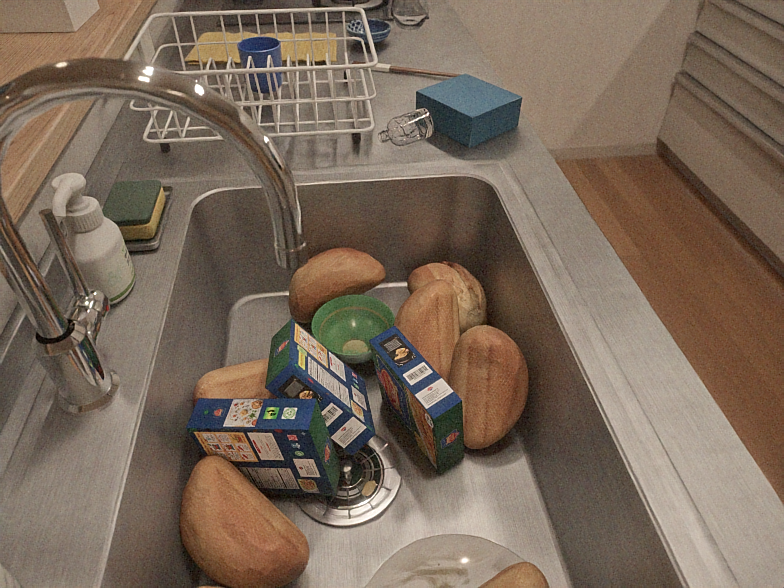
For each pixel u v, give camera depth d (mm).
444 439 618
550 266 656
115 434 485
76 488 448
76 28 807
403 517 630
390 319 787
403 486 657
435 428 590
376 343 651
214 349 764
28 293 420
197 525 527
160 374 560
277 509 579
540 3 2073
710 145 2171
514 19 2099
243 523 530
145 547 477
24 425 490
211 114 347
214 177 793
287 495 648
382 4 1372
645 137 2516
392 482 661
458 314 749
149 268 648
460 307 787
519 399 657
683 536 423
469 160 833
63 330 456
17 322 531
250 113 952
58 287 607
